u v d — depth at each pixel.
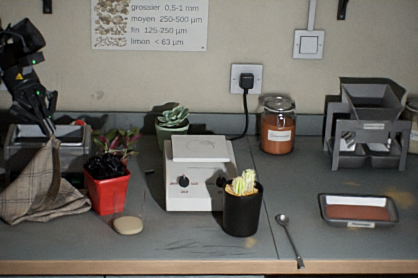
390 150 2.428
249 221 2.081
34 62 2.076
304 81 2.567
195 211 2.202
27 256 1.994
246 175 2.085
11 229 2.090
